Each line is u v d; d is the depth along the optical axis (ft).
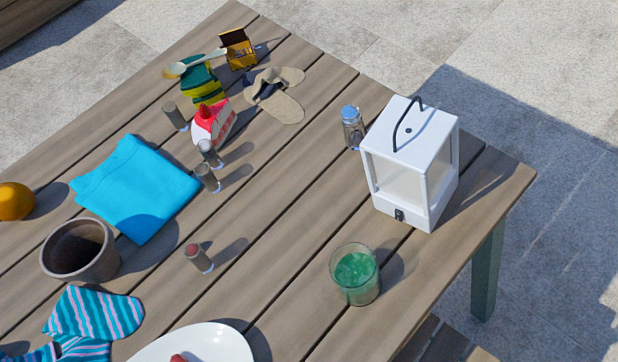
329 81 4.267
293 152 3.949
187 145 4.119
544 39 7.395
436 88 7.218
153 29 8.595
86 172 4.110
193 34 4.761
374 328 3.196
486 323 5.533
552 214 6.052
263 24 4.713
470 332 5.508
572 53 7.201
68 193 4.030
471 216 3.485
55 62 8.463
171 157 4.079
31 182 4.128
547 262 5.778
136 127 4.281
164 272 3.583
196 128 3.988
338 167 3.825
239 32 4.359
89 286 3.609
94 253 3.679
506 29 7.589
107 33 8.673
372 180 3.320
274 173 3.874
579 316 5.461
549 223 6.001
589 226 5.927
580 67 7.063
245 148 4.029
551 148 6.493
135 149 4.056
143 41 8.489
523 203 6.166
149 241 3.722
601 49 7.167
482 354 3.858
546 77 7.056
